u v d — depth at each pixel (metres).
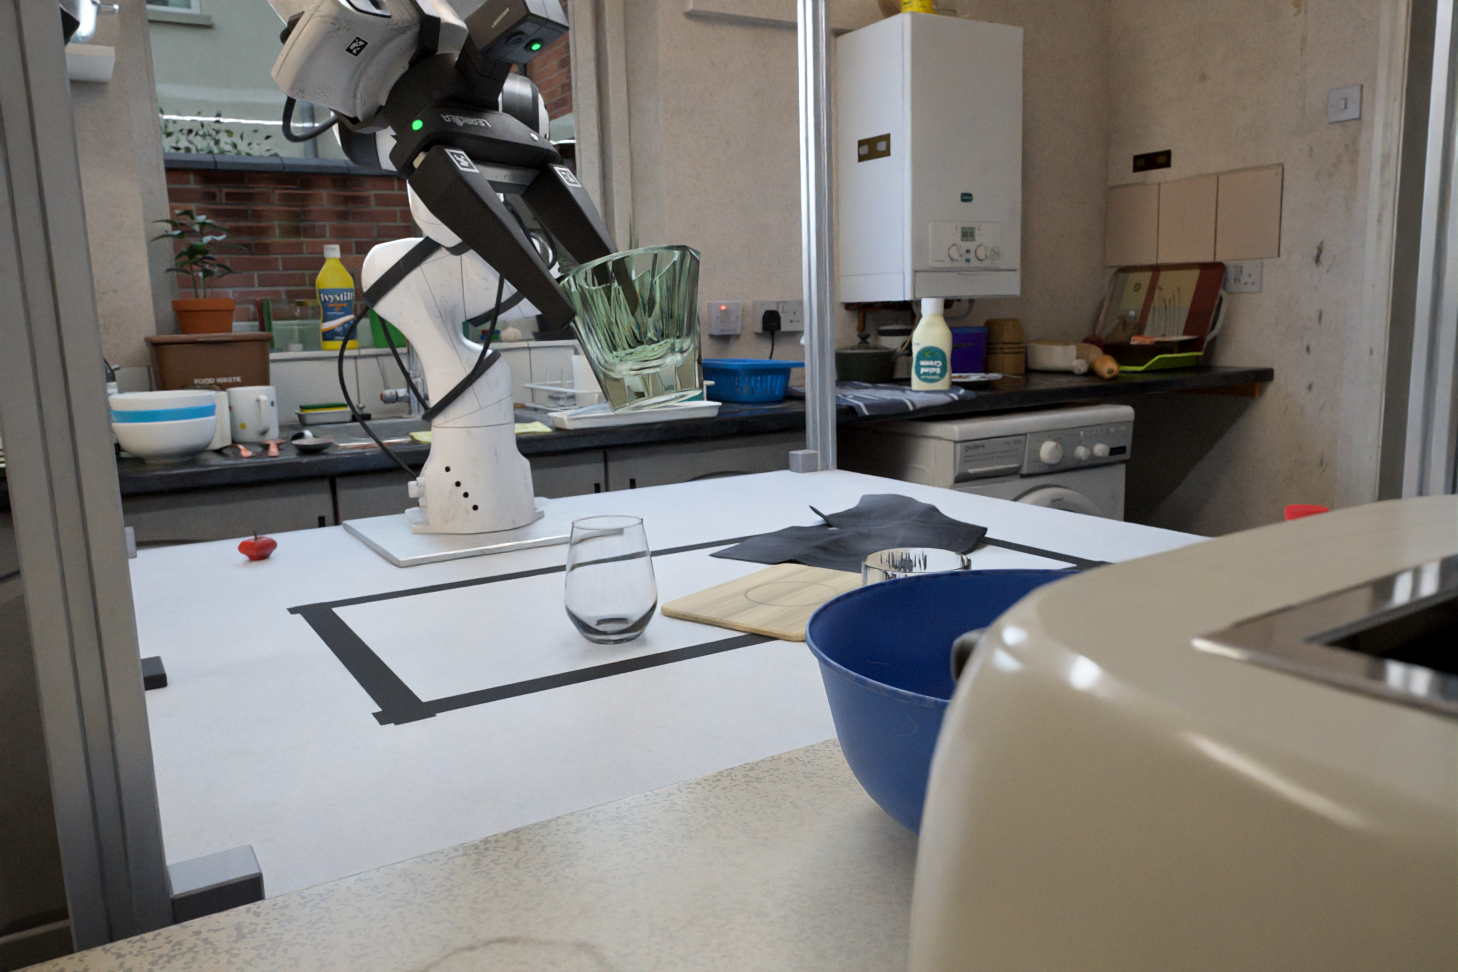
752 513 1.587
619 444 2.062
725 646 0.970
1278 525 0.161
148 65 2.280
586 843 0.456
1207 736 0.087
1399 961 0.071
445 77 0.643
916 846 0.445
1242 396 3.209
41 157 0.443
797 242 2.939
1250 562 0.139
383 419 2.331
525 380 2.586
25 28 0.435
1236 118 3.127
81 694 0.483
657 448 2.140
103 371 0.465
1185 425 3.383
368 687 0.891
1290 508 1.107
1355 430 2.921
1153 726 0.092
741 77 2.788
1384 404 2.867
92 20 1.923
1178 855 0.086
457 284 1.408
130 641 0.482
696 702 0.836
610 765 0.725
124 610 0.480
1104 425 2.681
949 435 2.449
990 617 0.539
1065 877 0.096
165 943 0.392
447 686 0.889
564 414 2.099
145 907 0.499
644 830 0.465
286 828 0.649
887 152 2.794
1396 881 0.072
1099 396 2.744
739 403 2.456
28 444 0.453
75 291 0.455
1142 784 0.090
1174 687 0.096
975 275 2.888
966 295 2.881
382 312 1.420
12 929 1.667
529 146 0.678
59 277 0.452
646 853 0.446
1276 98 3.018
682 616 1.056
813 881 0.420
